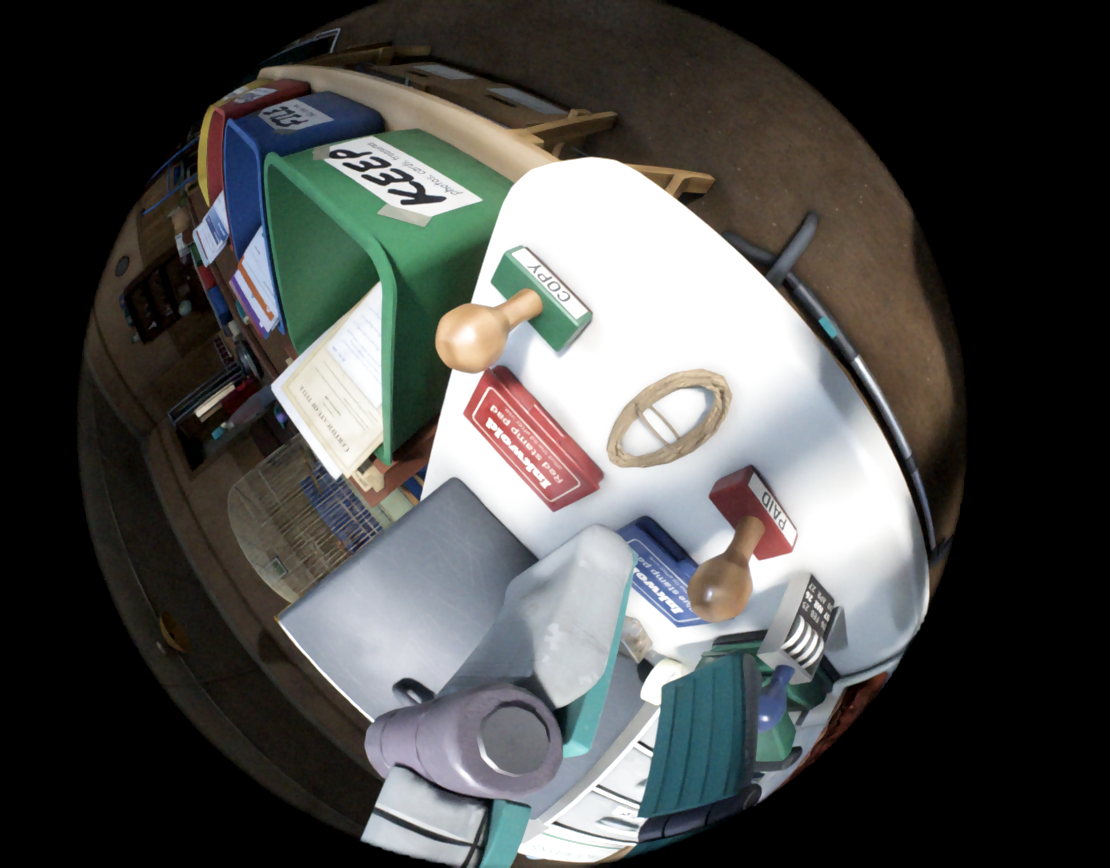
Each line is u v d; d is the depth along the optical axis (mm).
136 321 2582
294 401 604
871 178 368
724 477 191
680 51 474
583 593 56
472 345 164
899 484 135
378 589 371
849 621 169
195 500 3771
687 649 338
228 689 2032
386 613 362
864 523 140
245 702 2125
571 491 281
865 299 562
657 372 191
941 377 445
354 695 309
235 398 1171
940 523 529
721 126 568
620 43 540
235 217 573
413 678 339
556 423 268
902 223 363
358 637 341
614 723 369
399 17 707
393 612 365
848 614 168
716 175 658
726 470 193
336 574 365
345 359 602
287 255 459
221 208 663
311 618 332
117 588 1166
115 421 2782
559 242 184
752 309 140
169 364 3576
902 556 122
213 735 1051
